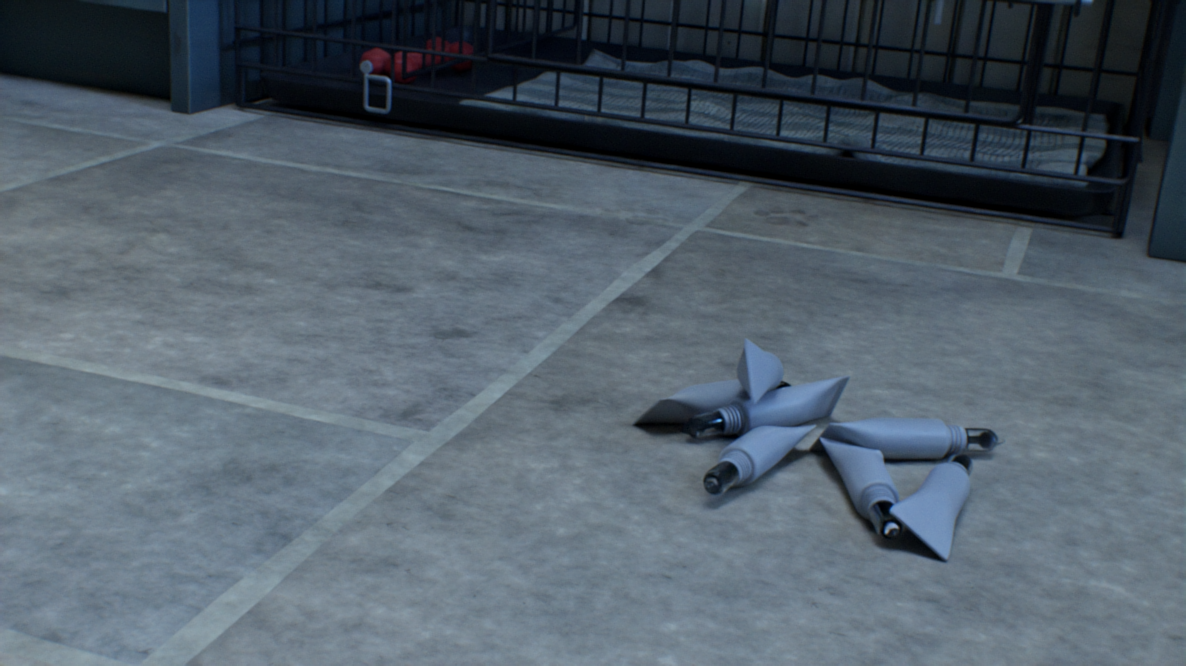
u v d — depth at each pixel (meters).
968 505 0.669
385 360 0.788
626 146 1.272
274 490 0.632
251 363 0.770
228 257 0.942
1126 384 0.838
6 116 1.277
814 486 0.676
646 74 1.228
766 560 0.604
